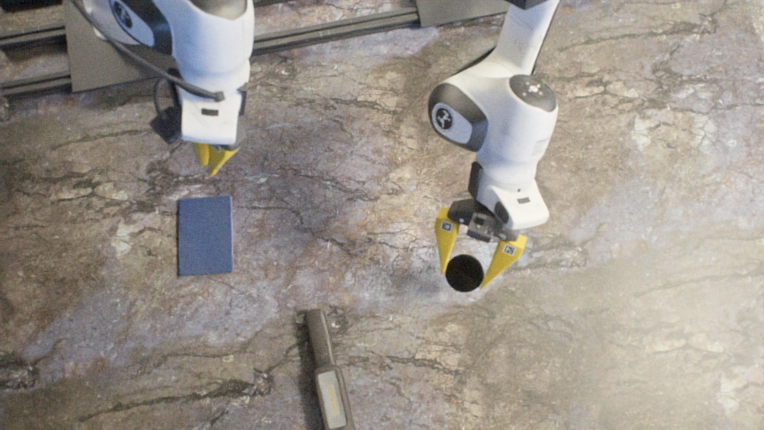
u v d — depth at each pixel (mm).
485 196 889
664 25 1323
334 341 1159
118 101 1258
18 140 1235
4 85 1229
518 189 877
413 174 1236
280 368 1146
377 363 1152
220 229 1194
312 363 1149
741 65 1305
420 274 1191
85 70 1233
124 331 1155
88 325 1156
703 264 1207
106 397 1128
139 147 1237
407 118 1263
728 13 1333
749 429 1139
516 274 1195
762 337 1177
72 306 1164
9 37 1258
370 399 1137
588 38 1312
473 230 881
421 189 1230
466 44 1303
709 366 1163
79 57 1239
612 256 1207
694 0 1338
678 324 1179
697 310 1186
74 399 1126
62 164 1226
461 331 1168
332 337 1161
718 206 1234
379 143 1250
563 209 1226
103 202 1210
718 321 1182
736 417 1143
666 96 1286
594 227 1219
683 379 1157
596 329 1174
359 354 1155
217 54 696
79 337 1151
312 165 1236
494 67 908
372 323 1168
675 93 1288
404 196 1226
